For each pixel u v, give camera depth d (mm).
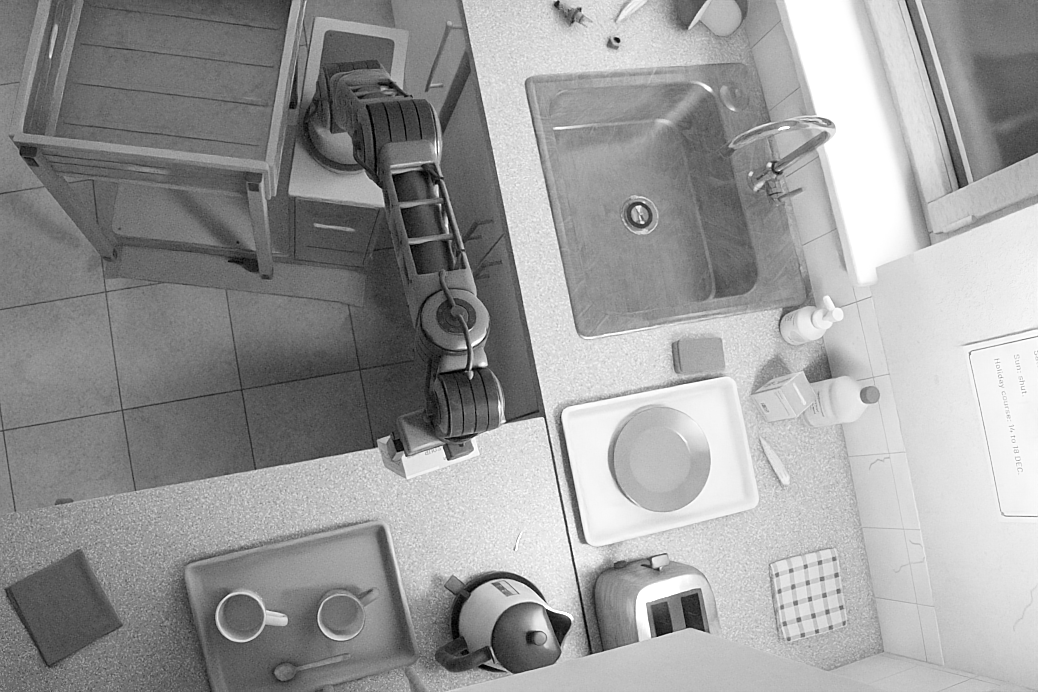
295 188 1754
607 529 1673
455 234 1097
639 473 1694
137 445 2346
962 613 1534
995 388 1377
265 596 1516
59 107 1600
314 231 2000
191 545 1500
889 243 1652
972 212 1523
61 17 1566
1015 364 1326
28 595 1421
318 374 2487
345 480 1578
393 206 1112
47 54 1520
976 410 1434
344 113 1430
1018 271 1295
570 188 1933
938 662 1613
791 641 1736
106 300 2374
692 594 1524
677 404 1739
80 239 2377
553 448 1673
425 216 1113
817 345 1834
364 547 1567
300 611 1526
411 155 1152
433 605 1584
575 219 1926
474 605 1513
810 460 1796
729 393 1751
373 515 1581
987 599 1466
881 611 1776
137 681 1447
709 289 1979
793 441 1792
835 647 1757
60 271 2353
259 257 2055
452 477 1623
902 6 1619
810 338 1742
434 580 1591
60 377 2319
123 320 2379
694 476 1713
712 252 1974
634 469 1693
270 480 1547
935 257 1472
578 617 1642
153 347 2389
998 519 1410
